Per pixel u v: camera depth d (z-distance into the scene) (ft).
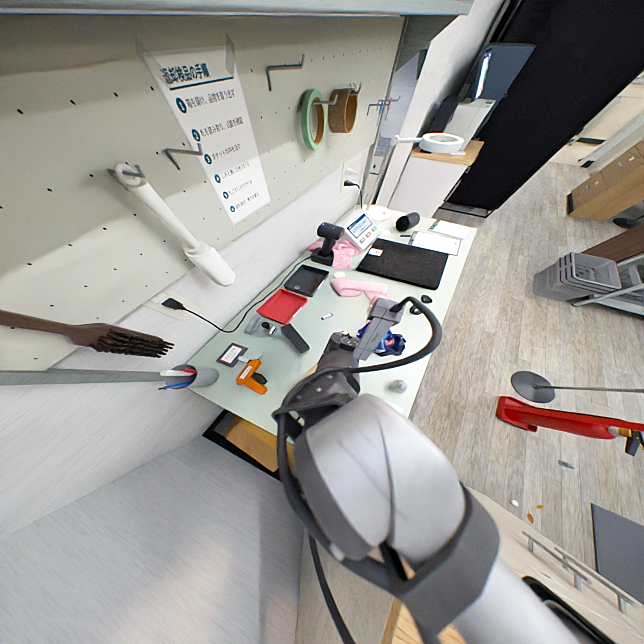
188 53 0.684
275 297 2.159
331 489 0.238
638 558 2.823
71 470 1.395
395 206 5.952
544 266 6.159
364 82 1.598
